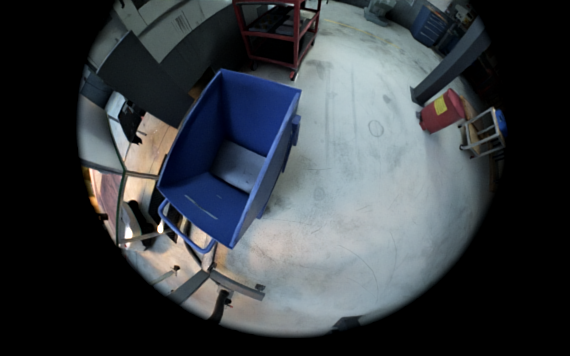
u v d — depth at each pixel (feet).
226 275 2.122
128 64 0.480
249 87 2.256
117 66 0.384
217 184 2.541
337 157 3.722
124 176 1.143
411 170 3.434
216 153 3.042
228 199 2.214
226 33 3.371
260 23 3.676
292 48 4.596
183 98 1.242
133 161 3.374
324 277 2.216
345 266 2.346
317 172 3.567
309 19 3.792
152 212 2.663
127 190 2.761
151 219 2.529
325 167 3.617
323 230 2.910
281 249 2.682
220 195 2.213
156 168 3.397
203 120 2.285
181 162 1.927
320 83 4.737
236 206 2.114
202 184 2.243
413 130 4.012
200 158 2.470
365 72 5.041
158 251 1.958
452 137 3.817
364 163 3.627
